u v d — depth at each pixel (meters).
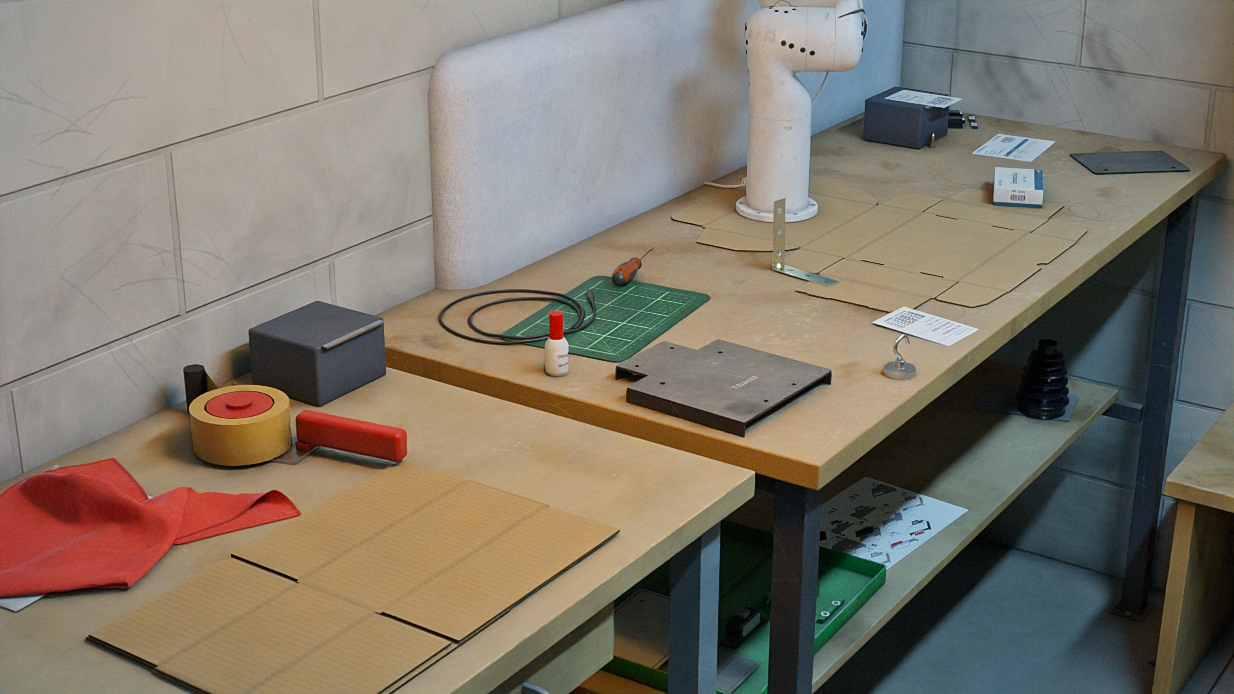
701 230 2.665
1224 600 3.263
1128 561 3.342
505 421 2.023
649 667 2.319
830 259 2.533
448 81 2.323
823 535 2.719
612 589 1.700
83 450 1.950
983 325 2.301
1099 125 3.233
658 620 2.465
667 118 2.748
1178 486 2.890
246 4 2.028
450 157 2.357
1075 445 3.463
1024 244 2.596
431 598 1.638
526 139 2.453
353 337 2.080
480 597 1.640
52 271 1.876
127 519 1.755
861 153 3.058
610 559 1.722
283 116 2.117
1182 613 2.994
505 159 2.422
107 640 1.568
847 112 3.267
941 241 2.608
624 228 2.674
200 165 2.022
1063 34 3.217
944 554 2.664
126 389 2.000
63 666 1.541
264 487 1.866
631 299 2.384
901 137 3.090
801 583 2.018
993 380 3.282
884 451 2.999
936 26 3.354
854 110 3.290
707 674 1.979
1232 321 3.205
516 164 2.446
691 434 2.002
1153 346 3.180
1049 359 3.087
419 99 2.320
